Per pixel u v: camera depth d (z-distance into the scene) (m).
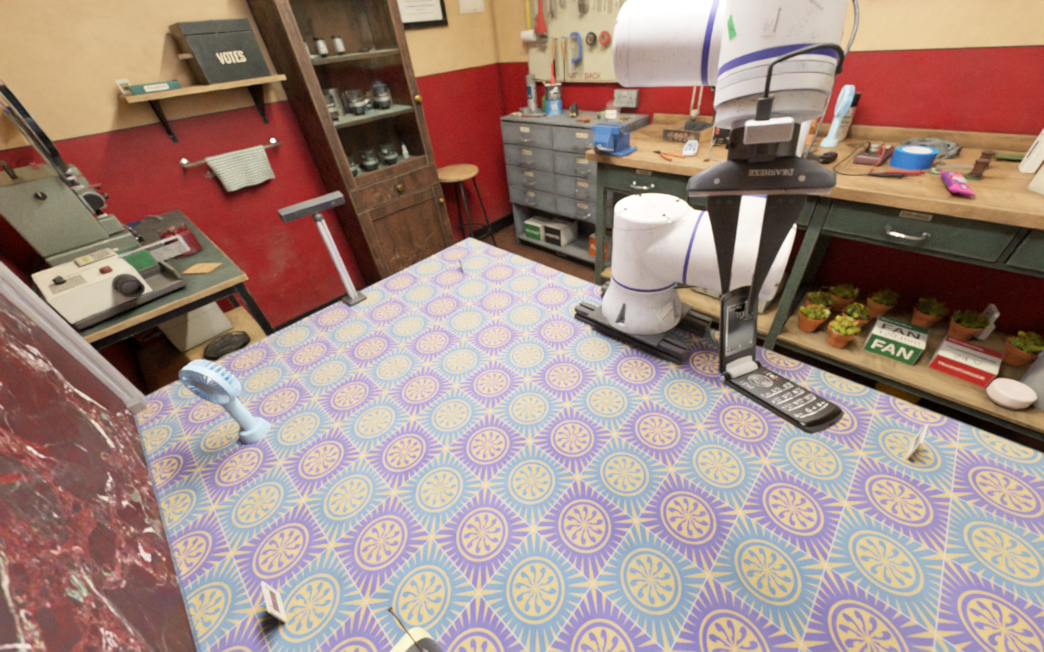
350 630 0.552
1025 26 1.240
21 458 0.490
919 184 1.211
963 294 1.667
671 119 2.101
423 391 0.911
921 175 1.266
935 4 1.337
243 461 0.798
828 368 1.793
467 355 0.998
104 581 0.477
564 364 0.941
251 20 1.724
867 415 0.757
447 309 1.172
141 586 0.533
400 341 1.068
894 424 0.736
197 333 1.751
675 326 1.012
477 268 1.358
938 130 1.467
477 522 0.657
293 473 0.765
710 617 0.528
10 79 1.339
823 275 1.999
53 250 1.186
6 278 0.733
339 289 2.480
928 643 0.489
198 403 0.944
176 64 1.608
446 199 2.820
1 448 0.470
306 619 0.567
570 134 2.210
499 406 0.855
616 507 0.657
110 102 1.518
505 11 2.475
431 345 1.043
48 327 0.796
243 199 1.942
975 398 1.363
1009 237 1.087
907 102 1.496
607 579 0.574
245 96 1.803
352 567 0.618
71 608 0.408
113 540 0.545
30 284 1.243
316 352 1.062
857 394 0.798
